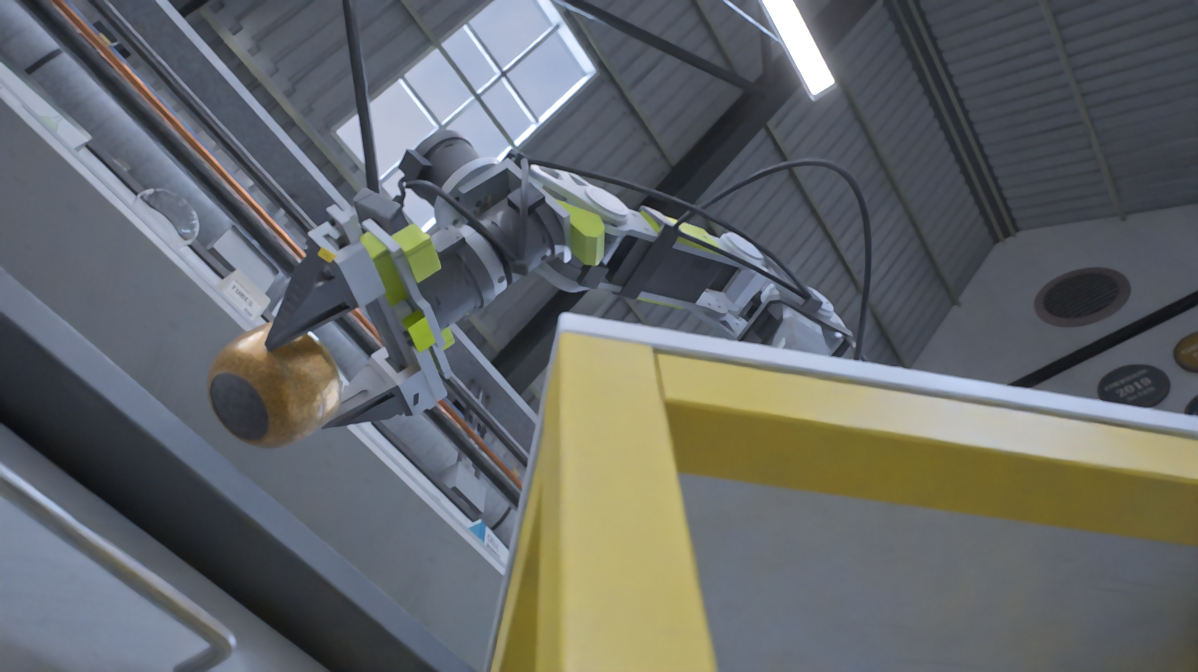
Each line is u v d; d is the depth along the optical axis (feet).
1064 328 33.997
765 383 1.088
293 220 6.907
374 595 1.527
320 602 1.461
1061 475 1.084
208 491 1.325
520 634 1.209
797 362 1.146
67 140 3.851
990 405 1.176
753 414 1.020
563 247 2.002
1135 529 1.138
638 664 0.641
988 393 1.184
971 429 1.094
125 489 1.317
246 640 1.385
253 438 1.711
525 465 8.307
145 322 3.987
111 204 3.679
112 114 14.459
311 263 1.643
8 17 13.542
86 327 3.991
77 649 1.132
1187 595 1.392
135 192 5.111
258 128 7.148
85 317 3.963
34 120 3.528
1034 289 36.707
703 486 1.236
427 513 4.664
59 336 1.220
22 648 1.071
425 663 1.557
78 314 3.954
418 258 1.722
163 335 4.027
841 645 1.430
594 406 0.945
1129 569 1.355
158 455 1.285
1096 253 36.137
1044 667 1.477
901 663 1.459
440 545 4.792
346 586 1.474
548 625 0.736
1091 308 33.730
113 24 6.076
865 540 1.303
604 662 0.636
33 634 1.092
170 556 1.342
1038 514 1.118
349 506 4.620
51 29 5.387
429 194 2.046
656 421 0.944
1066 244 37.672
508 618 1.231
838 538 1.299
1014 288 37.502
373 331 6.945
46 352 1.189
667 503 0.820
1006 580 1.360
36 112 3.788
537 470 1.160
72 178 3.613
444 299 1.838
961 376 35.348
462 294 1.861
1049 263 37.390
